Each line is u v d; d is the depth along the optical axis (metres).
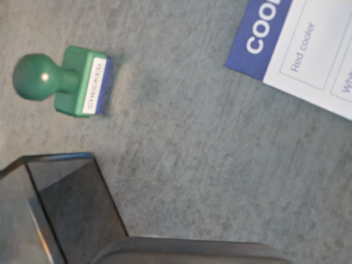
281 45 0.370
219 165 0.392
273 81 0.372
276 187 0.374
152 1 0.417
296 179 0.368
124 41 0.428
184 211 0.404
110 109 0.433
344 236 0.352
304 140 0.365
